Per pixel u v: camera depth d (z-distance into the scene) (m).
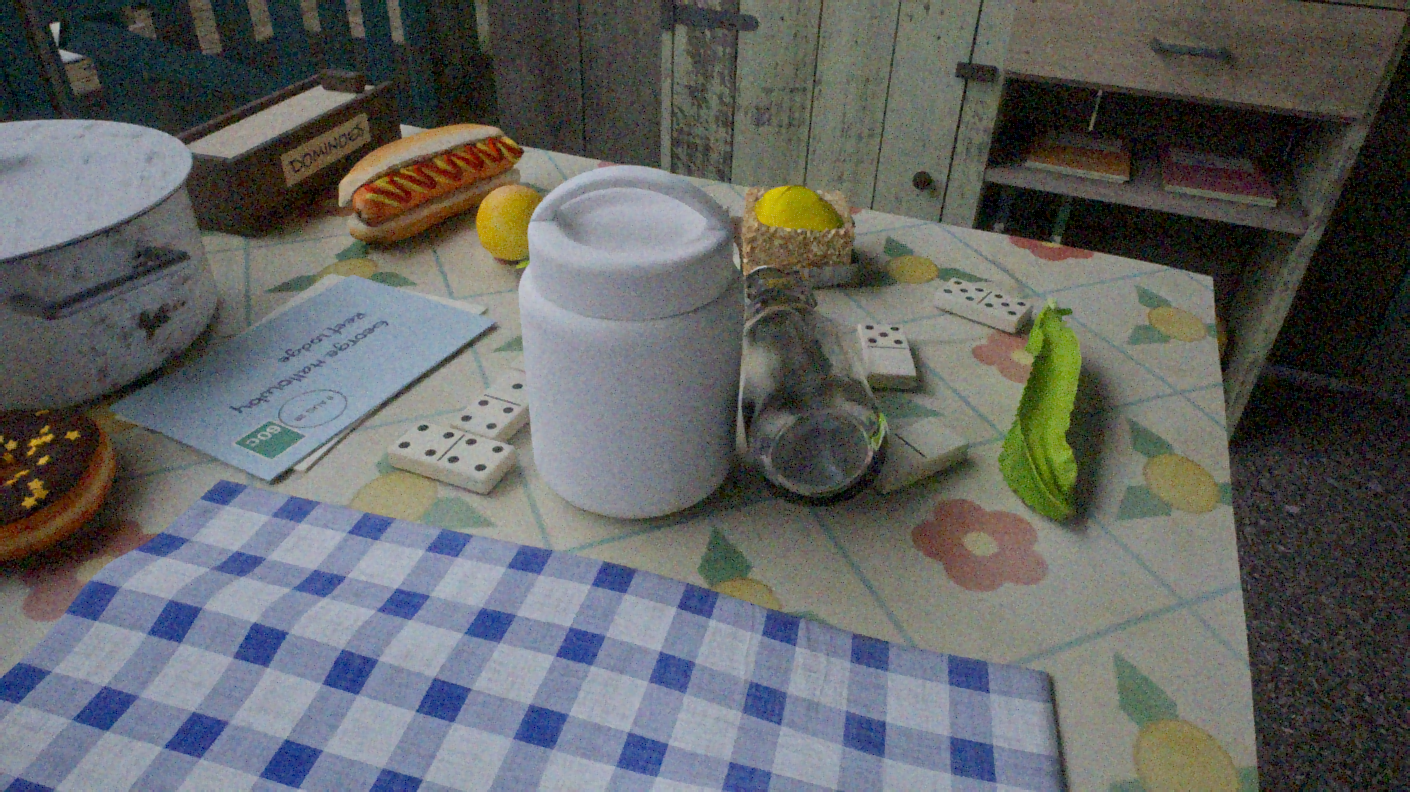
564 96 2.266
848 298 0.590
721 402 0.391
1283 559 1.507
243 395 0.480
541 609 0.368
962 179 1.669
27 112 1.271
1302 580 1.469
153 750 0.313
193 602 0.357
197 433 0.453
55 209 0.445
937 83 1.599
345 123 0.711
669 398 0.370
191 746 0.315
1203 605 0.383
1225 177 1.609
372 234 0.618
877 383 0.502
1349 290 1.803
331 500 0.421
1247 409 1.857
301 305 0.557
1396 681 1.311
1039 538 0.412
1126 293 0.605
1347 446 1.764
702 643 0.356
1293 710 1.266
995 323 0.560
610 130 2.265
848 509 0.424
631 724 0.326
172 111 3.175
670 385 0.366
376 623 0.356
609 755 0.316
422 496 0.425
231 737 0.318
